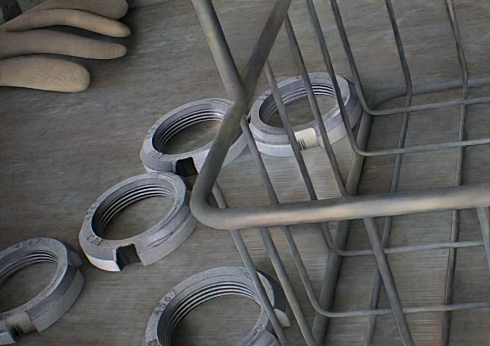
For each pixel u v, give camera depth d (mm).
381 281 324
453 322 302
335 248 337
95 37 594
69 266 369
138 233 394
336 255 339
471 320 300
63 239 406
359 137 400
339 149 406
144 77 522
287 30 316
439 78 432
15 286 385
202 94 484
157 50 548
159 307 331
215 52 250
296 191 388
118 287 366
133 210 410
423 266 329
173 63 526
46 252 387
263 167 274
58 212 426
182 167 417
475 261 323
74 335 348
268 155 417
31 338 353
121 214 410
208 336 328
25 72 516
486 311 302
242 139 425
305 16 529
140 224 399
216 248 370
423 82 423
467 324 299
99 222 397
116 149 461
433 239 339
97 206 400
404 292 320
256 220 213
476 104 406
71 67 511
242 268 337
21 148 492
